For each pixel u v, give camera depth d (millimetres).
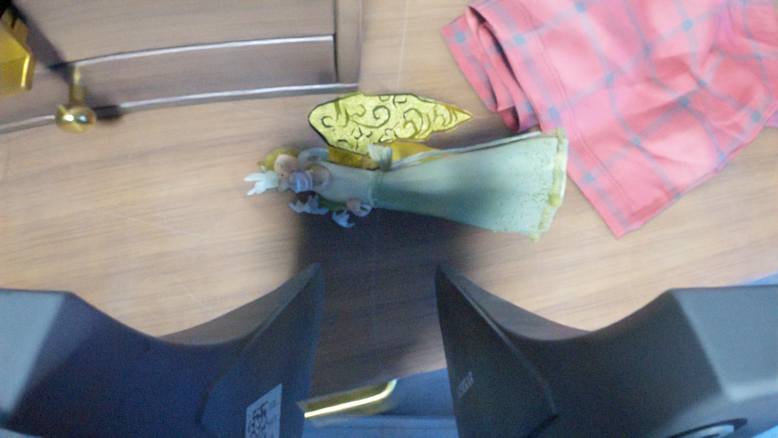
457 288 111
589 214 215
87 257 172
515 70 205
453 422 883
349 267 190
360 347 185
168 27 137
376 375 184
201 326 75
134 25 131
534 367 63
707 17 224
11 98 149
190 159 187
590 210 215
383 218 197
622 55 215
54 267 169
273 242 187
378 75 210
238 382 64
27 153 175
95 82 157
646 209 218
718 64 238
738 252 227
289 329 97
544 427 60
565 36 207
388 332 188
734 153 225
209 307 178
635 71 223
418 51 216
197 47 152
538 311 201
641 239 218
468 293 104
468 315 100
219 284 180
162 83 168
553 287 205
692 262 221
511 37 200
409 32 217
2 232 167
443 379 1032
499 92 209
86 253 172
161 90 173
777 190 242
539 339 62
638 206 218
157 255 178
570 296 205
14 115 161
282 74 179
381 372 184
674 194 223
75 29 125
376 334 187
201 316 176
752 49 254
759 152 244
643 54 225
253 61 166
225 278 181
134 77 160
